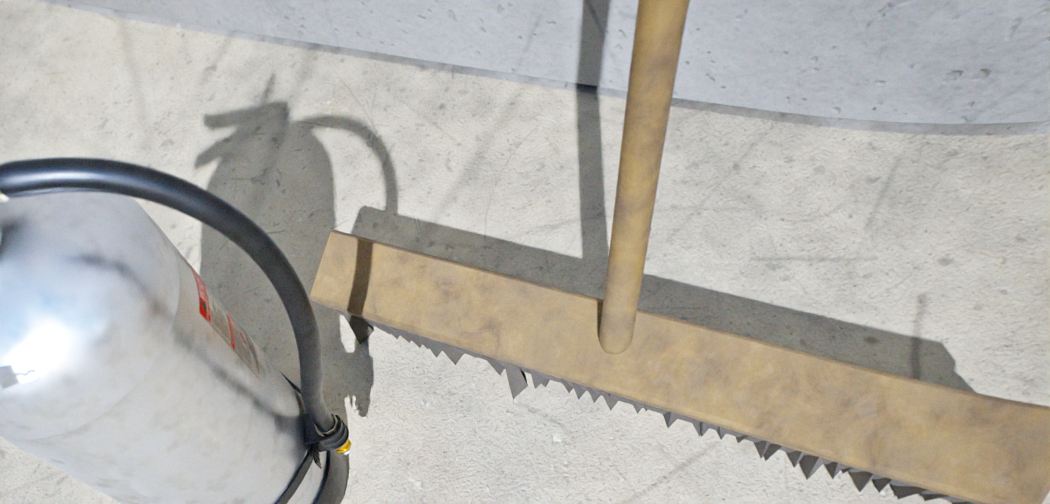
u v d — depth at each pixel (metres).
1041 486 0.537
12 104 1.154
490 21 0.846
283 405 0.651
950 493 0.562
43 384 0.448
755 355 0.606
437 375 0.813
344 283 0.750
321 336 0.869
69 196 0.458
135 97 1.085
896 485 0.641
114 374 0.466
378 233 0.893
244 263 0.934
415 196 0.895
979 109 0.718
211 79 1.054
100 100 1.103
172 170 1.018
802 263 0.743
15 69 1.178
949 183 0.730
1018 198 0.709
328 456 0.748
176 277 0.497
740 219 0.775
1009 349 0.670
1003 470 0.544
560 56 0.846
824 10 0.689
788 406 0.596
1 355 0.439
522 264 0.827
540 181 0.854
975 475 0.550
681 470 0.711
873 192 0.746
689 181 0.804
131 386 0.481
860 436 0.576
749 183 0.785
